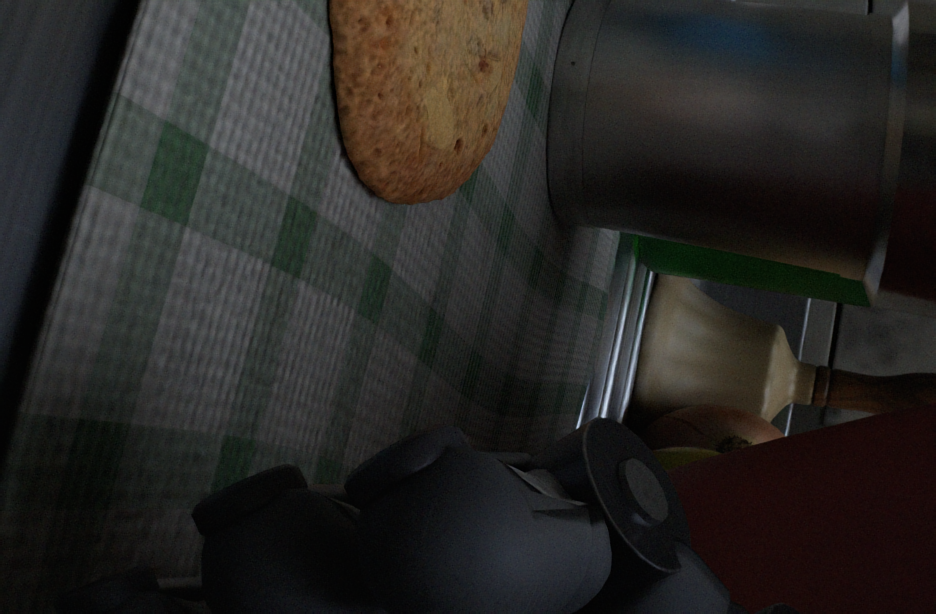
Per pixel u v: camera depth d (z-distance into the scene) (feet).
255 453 0.404
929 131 0.620
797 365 1.398
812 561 0.413
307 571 0.212
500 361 0.721
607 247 1.011
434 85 0.452
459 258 0.603
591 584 0.218
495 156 0.636
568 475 0.227
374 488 0.201
